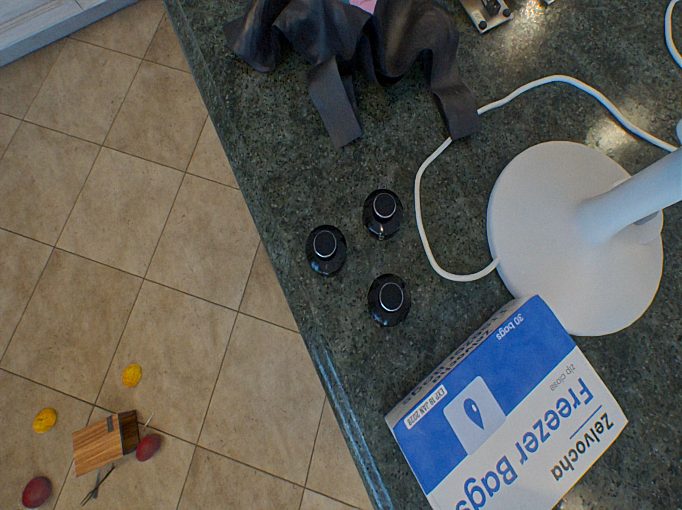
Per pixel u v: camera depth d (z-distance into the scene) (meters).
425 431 0.260
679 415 0.318
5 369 1.198
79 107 1.473
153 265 1.293
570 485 0.251
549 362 0.273
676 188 0.233
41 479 1.082
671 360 0.331
